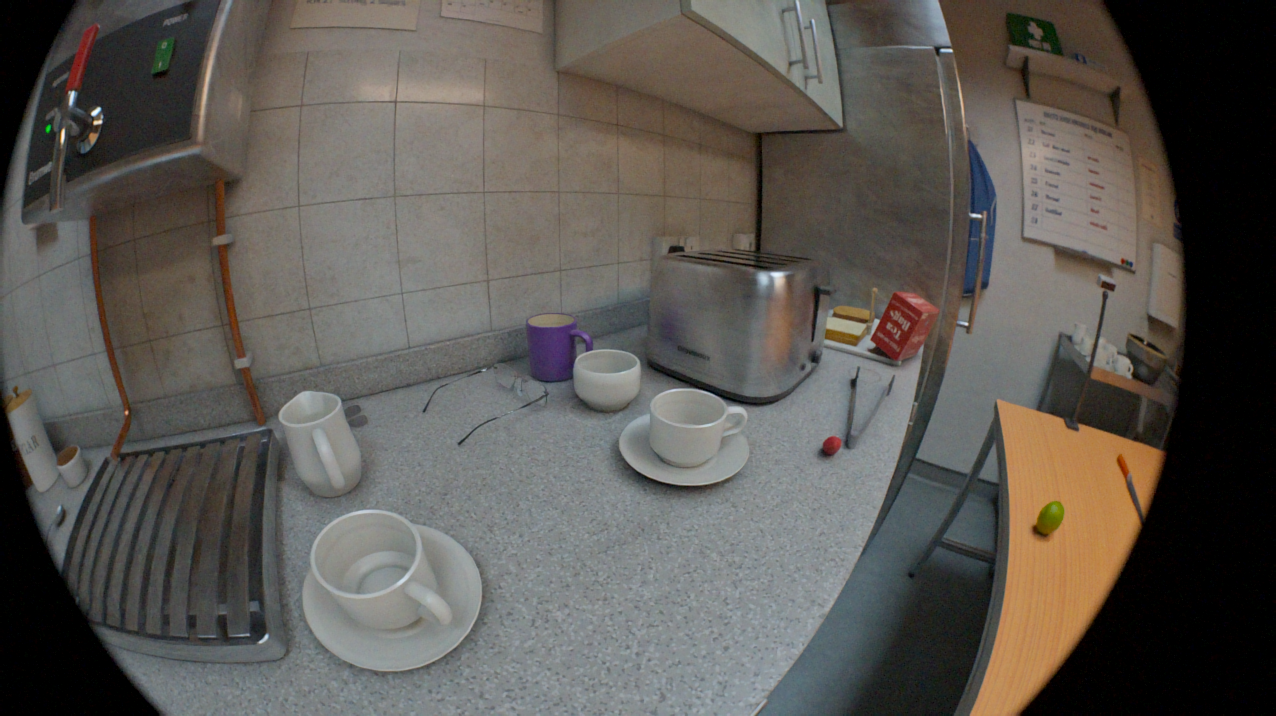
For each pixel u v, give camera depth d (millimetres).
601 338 783
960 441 1039
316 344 457
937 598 571
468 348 609
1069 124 378
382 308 517
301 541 219
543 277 693
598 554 259
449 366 592
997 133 743
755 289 458
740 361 482
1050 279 646
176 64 128
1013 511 254
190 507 170
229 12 150
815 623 160
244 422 375
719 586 216
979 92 751
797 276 463
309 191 413
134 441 223
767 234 1123
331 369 466
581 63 581
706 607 198
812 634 152
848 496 282
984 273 914
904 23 568
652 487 341
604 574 238
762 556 237
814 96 657
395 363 532
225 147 238
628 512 307
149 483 160
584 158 698
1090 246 420
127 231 215
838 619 692
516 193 625
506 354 658
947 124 588
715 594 209
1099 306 395
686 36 452
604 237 767
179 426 294
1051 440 332
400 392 528
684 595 212
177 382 301
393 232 508
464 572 218
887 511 830
